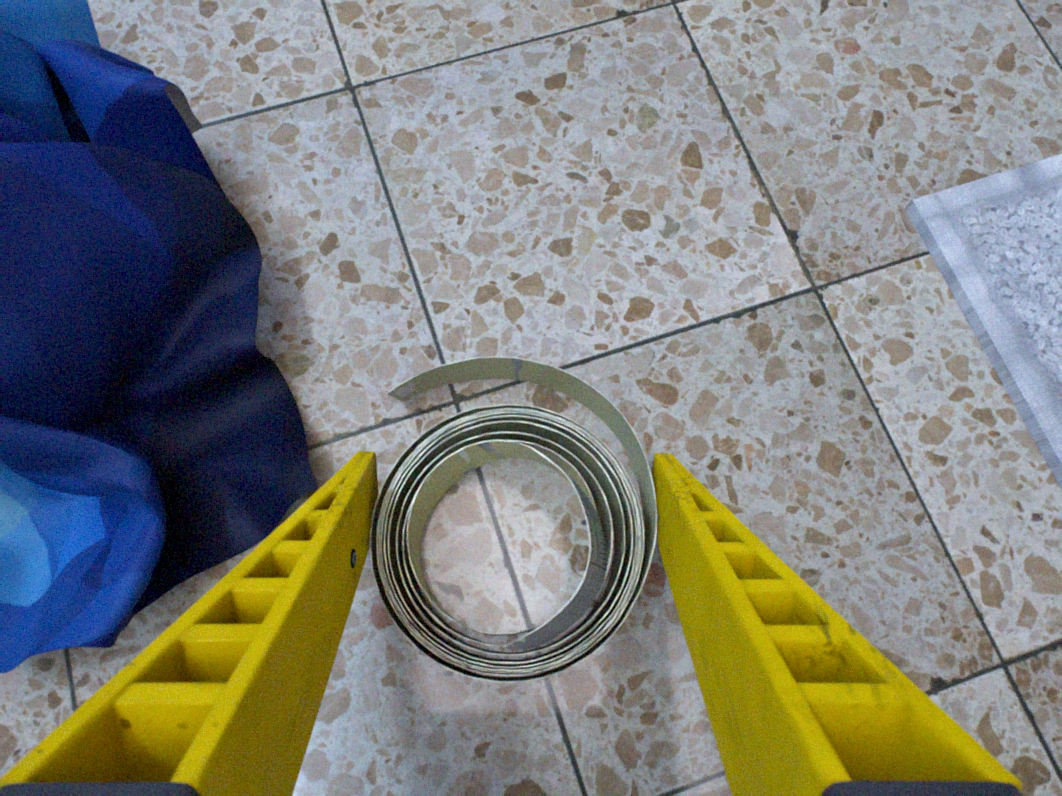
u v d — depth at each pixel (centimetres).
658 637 16.5
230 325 16.3
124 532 15.5
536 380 18.0
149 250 15.4
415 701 16.0
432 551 17.0
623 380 18.3
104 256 14.8
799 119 20.7
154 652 9.3
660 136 20.4
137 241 15.2
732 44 21.4
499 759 15.7
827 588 16.9
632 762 15.8
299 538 12.9
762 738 9.2
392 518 15.8
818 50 21.4
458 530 17.1
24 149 13.8
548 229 19.5
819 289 19.1
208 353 16.2
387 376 18.2
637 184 19.9
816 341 18.7
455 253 19.2
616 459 16.2
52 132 17.8
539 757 15.8
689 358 18.5
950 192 19.6
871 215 19.8
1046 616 16.8
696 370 18.4
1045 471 17.8
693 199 19.8
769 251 19.4
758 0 21.9
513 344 18.5
